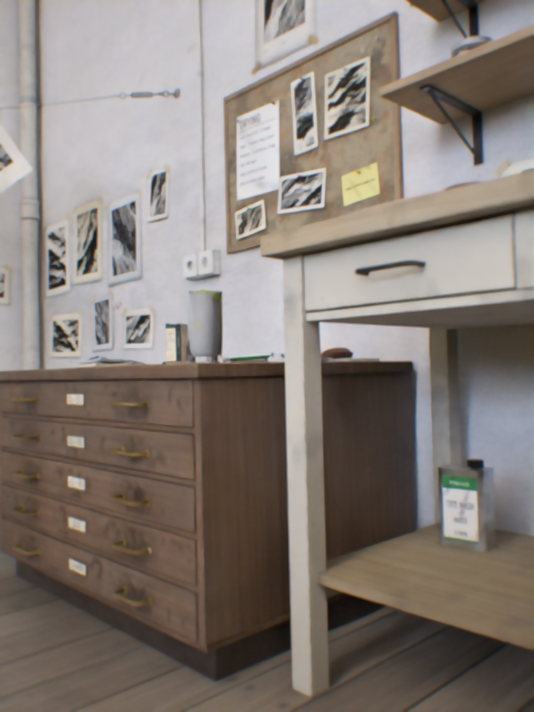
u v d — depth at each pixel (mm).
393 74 1750
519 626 935
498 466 1549
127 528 1401
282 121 2071
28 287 3311
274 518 1338
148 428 1349
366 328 1840
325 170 1932
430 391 1686
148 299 2663
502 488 1541
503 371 1540
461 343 1621
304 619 1187
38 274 3353
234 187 2243
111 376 1429
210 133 2365
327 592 1237
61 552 1631
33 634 1493
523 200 854
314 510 1197
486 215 931
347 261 1121
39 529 1736
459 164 1627
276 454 1349
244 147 2204
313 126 1967
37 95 3454
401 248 1039
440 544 1376
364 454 1552
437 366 1558
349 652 1359
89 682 1253
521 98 1510
